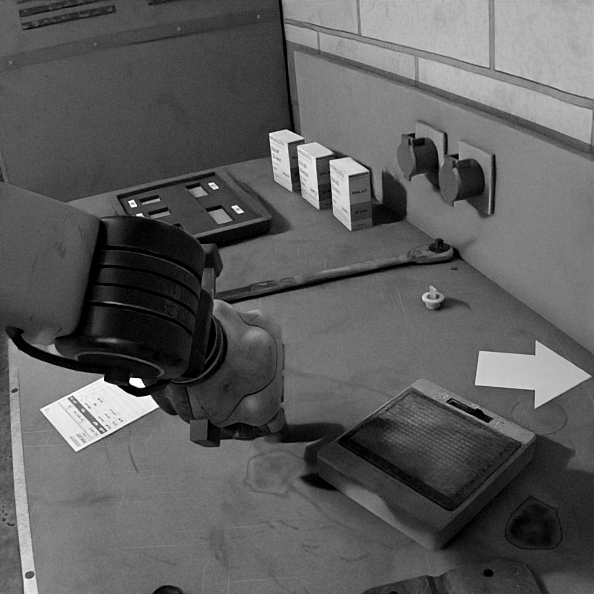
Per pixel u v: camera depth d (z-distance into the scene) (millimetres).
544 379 760
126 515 634
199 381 476
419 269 1022
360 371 812
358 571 557
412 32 1025
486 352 819
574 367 773
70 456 715
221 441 722
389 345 854
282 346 599
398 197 1189
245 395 511
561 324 841
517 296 921
